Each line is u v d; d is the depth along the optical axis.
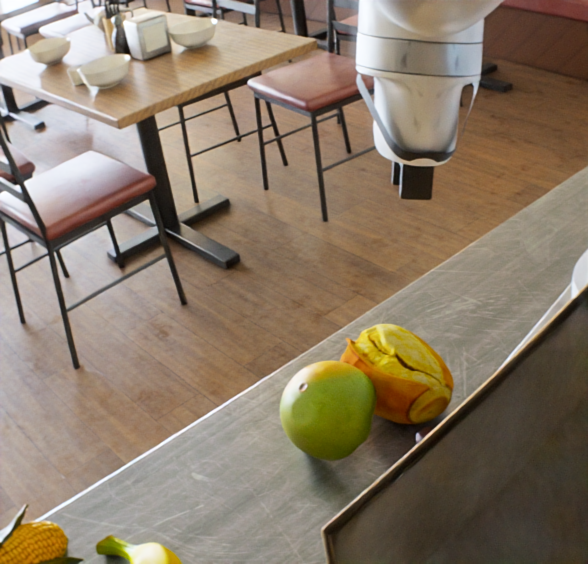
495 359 0.742
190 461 0.686
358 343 0.711
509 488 0.278
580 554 0.287
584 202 0.951
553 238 0.895
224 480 0.663
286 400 0.656
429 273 0.871
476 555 0.264
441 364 0.676
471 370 0.734
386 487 0.220
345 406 0.635
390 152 0.513
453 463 0.242
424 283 0.857
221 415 0.730
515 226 0.926
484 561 0.265
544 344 0.262
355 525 0.214
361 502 0.216
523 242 0.896
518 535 0.275
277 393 0.745
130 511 0.645
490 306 0.809
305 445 0.648
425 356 0.672
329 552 0.213
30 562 0.553
